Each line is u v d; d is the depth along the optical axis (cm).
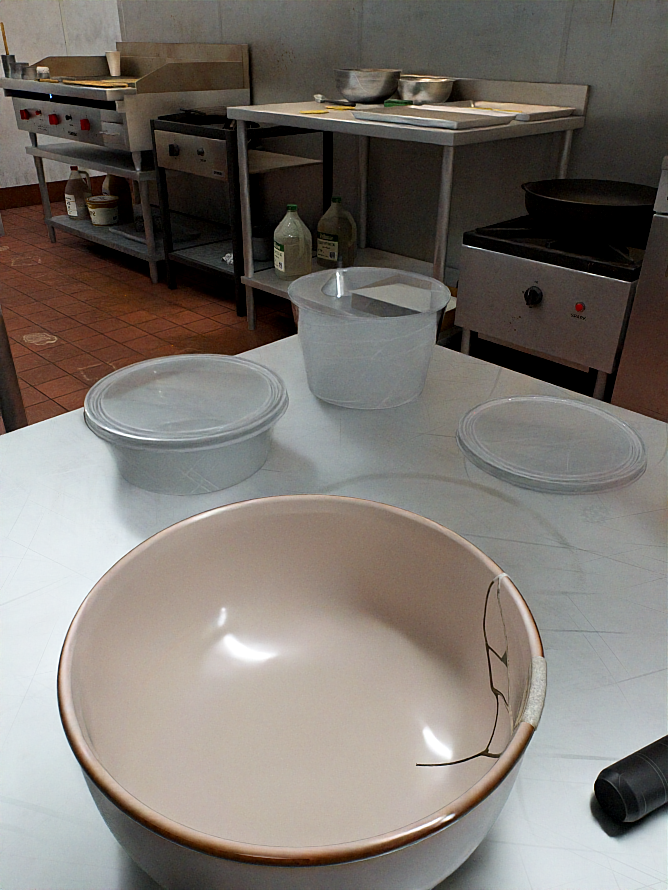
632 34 236.0
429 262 328.4
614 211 199.9
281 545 30.4
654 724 28.2
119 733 24.7
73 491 42.2
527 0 256.1
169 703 27.0
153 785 24.0
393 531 29.2
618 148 251.8
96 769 18.5
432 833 17.3
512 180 284.7
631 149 248.8
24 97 404.6
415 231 327.8
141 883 22.7
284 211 385.7
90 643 23.6
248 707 27.6
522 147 276.9
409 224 328.9
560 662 31.0
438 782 24.5
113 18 532.2
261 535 29.9
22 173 525.6
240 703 27.8
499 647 25.6
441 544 27.8
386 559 30.0
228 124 323.3
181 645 28.7
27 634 32.1
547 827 24.5
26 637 31.9
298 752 26.0
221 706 27.6
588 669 30.7
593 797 25.5
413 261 327.4
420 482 43.4
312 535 30.3
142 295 355.6
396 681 28.5
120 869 23.1
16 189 526.4
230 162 296.2
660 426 50.1
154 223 401.8
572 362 214.8
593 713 28.7
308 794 24.5
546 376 275.2
